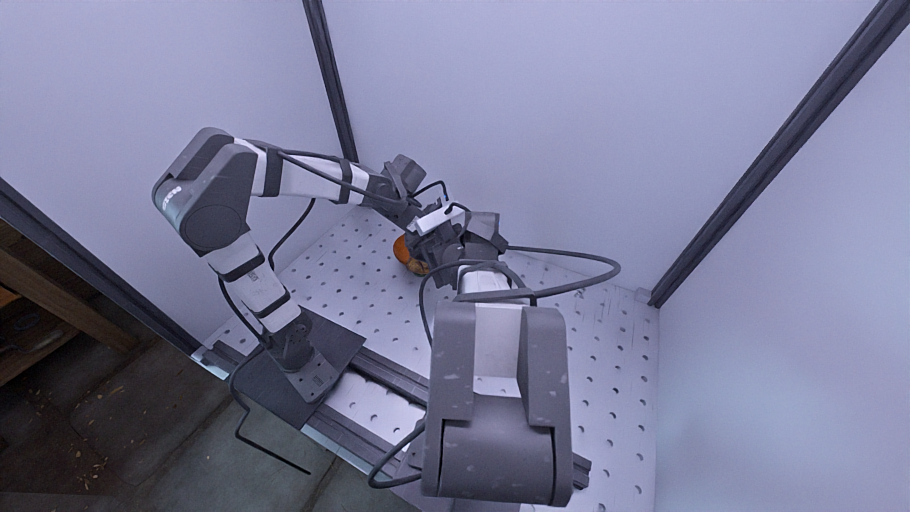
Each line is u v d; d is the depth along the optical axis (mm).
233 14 554
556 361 202
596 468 546
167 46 487
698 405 490
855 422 268
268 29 616
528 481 183
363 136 874
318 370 606
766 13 410
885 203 308
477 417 199
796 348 351
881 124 342
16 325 1494
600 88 550
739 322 463
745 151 517
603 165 635
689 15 443
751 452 362
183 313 644
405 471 503
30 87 383
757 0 407
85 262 464
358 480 1271
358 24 668
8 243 1522
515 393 633
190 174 359
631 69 513
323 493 1241
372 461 517
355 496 1236
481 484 185
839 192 367
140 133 492
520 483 184
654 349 701
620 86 535
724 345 478
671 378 600
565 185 701
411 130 788
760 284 447
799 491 293
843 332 305
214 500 1223
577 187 691
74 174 441
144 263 553
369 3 629
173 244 586
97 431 1383
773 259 438
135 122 482
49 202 428
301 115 748
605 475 549
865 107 372
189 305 650
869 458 249
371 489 1251
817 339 330
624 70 518
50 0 376
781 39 419
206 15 519
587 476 505
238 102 610
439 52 632
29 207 394
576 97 576
